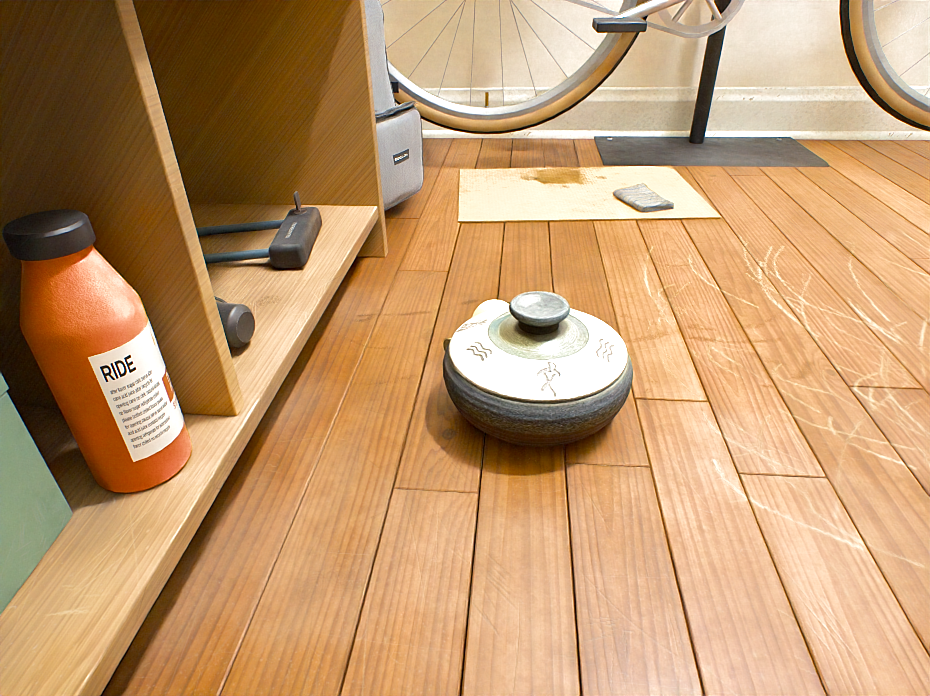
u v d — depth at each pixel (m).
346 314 0.859
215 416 0.527
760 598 0.470
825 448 0.610
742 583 0.481
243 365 0.593
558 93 1.318
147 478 0.447
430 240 1.080
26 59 0.376
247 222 0.921
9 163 0.415
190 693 0.417
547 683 0.418
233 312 0.588
